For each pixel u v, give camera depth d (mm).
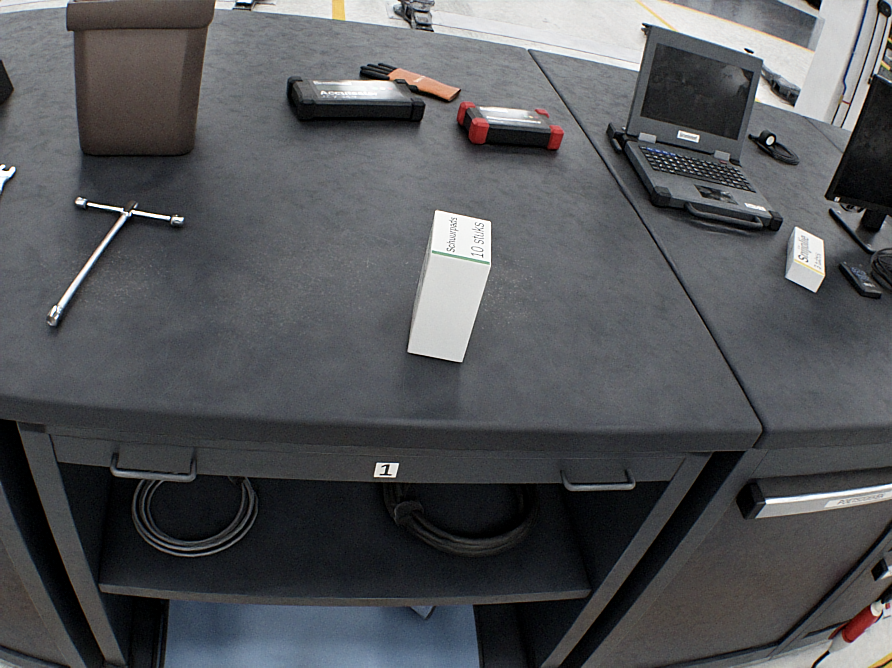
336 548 1219
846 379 1097
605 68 2092
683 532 1138
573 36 6096
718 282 1240
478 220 918
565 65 2018
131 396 773
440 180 1303
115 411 762
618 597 1323
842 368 1120
